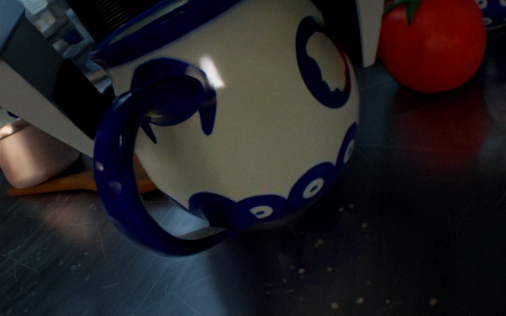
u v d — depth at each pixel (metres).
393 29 0.082
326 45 0.066
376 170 0.084
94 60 0.093
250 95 0.068
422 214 0.058
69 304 0.134
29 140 0.251
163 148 0.088
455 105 0.068
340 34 0.060
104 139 0.065
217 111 0.072
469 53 0.054
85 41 1.474
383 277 0.056
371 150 0.092
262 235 0.102
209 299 0.094
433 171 0.063
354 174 0.091
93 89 0.094
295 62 0.064
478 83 0.061
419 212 0.059
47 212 0.238
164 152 0.088
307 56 0.064
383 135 0.091
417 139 0.076
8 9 0.074
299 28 0.065
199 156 0.080
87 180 0.214
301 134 0.067
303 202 0.078
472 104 0.060
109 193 0.063
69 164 0.268
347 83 0.068
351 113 0.069
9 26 0.072
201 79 0.072
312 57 0.065
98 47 0.113
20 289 0.167
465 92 0.066
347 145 0.070
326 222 0.086
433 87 0.073
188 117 0.077
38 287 0.159
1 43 0.067
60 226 0.206
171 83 0.073
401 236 0.060
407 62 0.079
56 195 0.256
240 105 0.069
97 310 0.121
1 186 0.388
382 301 0.051
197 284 0.103
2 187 0.381
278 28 0.065
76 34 1.619
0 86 0.073
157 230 0.064
